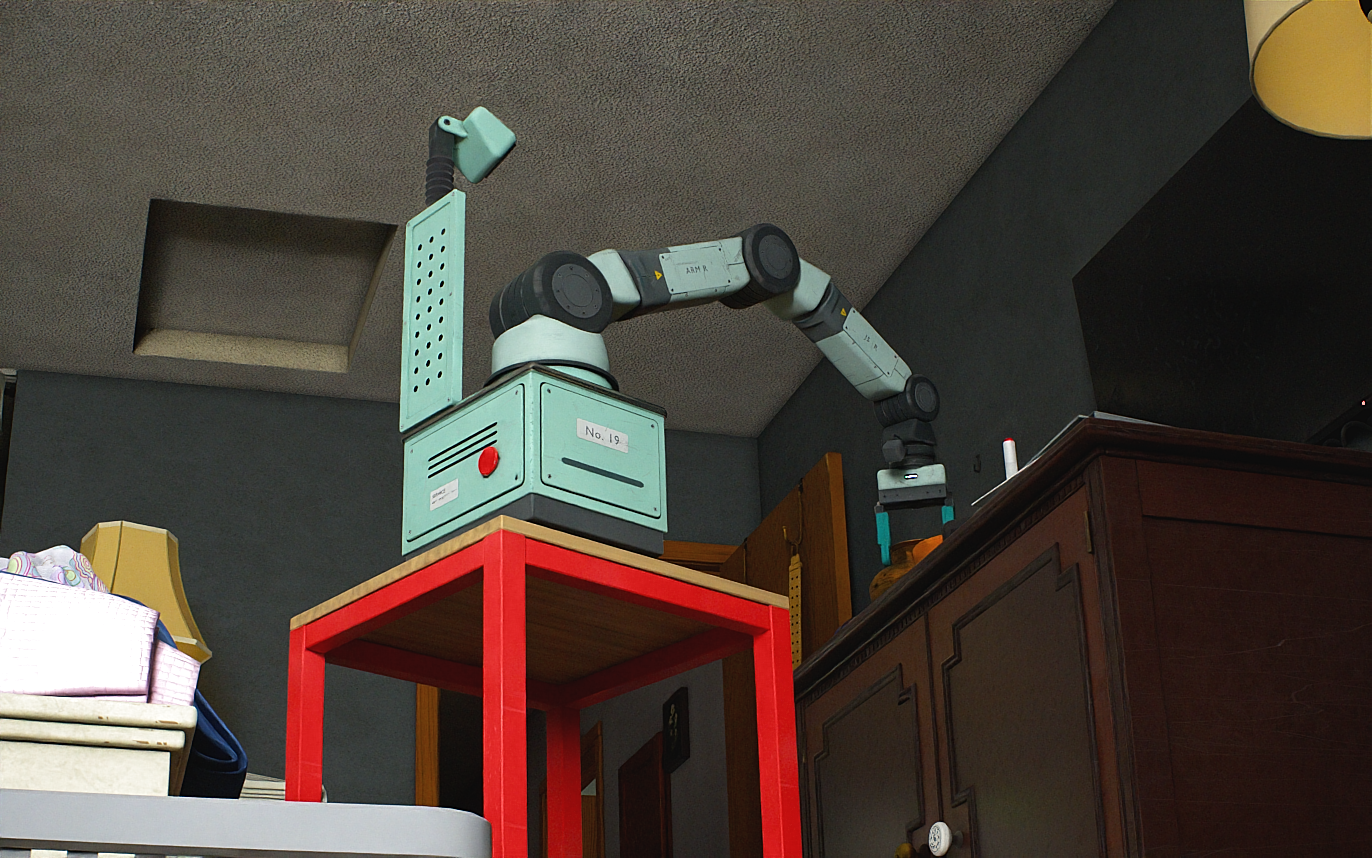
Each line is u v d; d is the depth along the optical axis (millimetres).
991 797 2314
